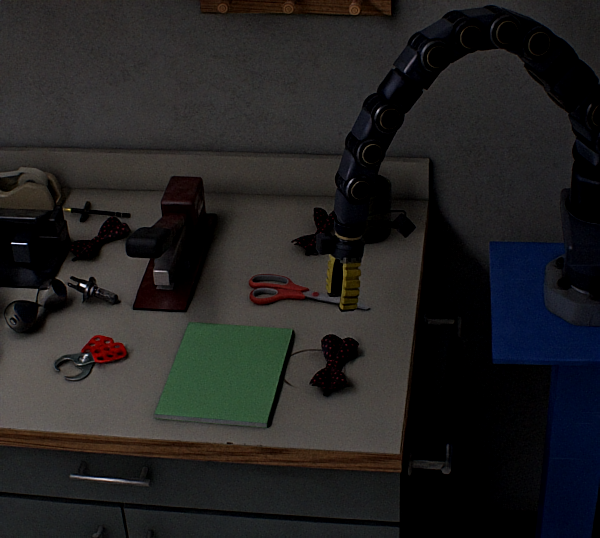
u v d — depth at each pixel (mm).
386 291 2265
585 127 2044
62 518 2207
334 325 2195
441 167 2469
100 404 2058
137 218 2485
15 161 2566
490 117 2396
